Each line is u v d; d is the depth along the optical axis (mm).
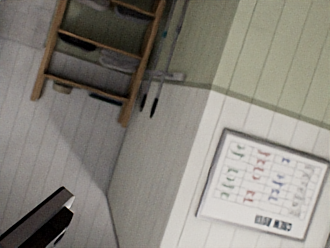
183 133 1930
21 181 3430
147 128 2763
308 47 1817
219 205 1799
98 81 3473
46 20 3296
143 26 3503
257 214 1853
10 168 3393
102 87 3488
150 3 3491
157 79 2926
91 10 3379
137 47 3515
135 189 2570
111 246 3705
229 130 1763
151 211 2069
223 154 1770
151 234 1952
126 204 2699
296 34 1793
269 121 1819
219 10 1951
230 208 1814
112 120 3549
